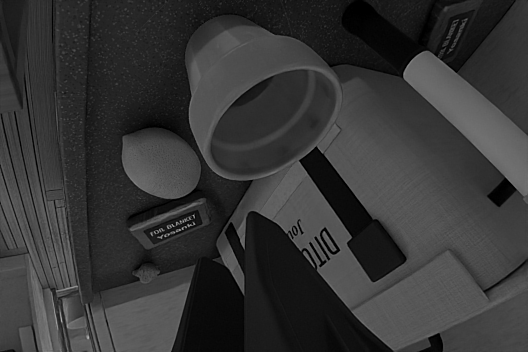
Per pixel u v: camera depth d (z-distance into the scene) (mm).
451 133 322
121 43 199
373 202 276
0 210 1359
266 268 73
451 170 248
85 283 403
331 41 293
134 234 358
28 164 1258
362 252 279
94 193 299
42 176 1348
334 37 291
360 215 286
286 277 79
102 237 364
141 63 218
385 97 301
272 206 394
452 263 216
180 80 246
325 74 177
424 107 343
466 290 208
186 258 538
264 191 407
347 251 304
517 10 388
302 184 348
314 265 342
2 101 206
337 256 315
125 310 477
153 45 212
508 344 439
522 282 182
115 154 274
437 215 233
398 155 259
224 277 106
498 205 238
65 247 1852
